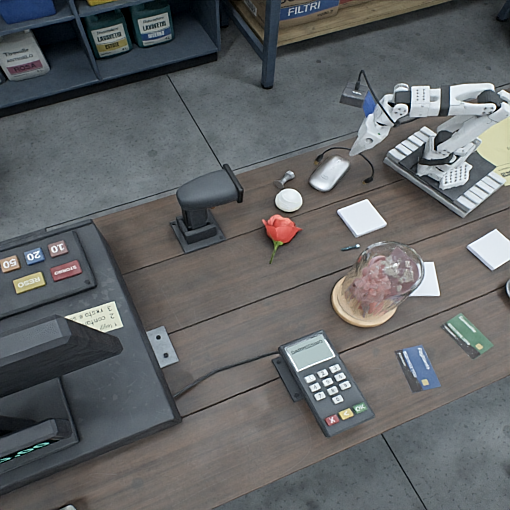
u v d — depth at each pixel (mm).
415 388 820
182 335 860
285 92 2431
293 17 2323
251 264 929
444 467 1611
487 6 2771
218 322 872
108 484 745
